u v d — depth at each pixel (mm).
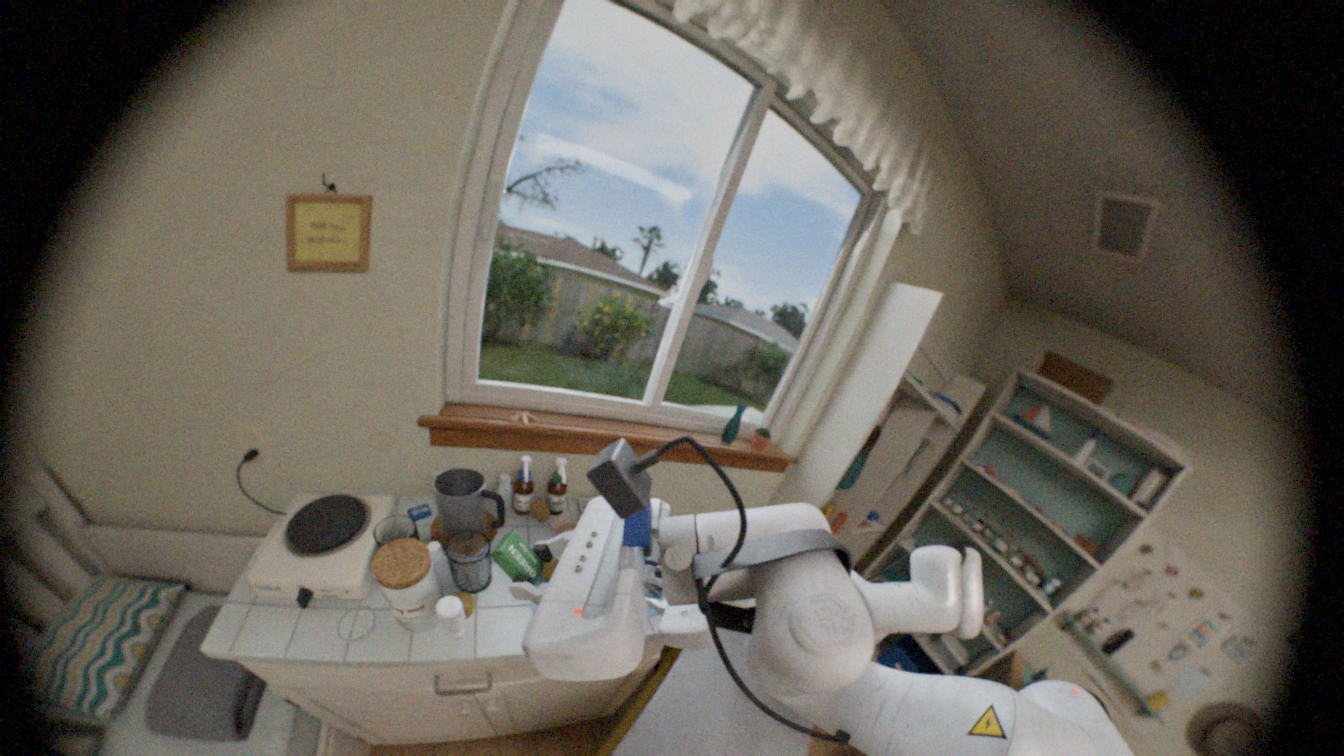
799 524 202
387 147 223
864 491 1245
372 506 469
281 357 328
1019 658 898
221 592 430
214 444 317
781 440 1081
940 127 368
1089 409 622
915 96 310
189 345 203
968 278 782
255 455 375
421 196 298
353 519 416
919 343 647
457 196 339
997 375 1120
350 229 273
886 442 1145
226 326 236
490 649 414
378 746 636
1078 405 675
